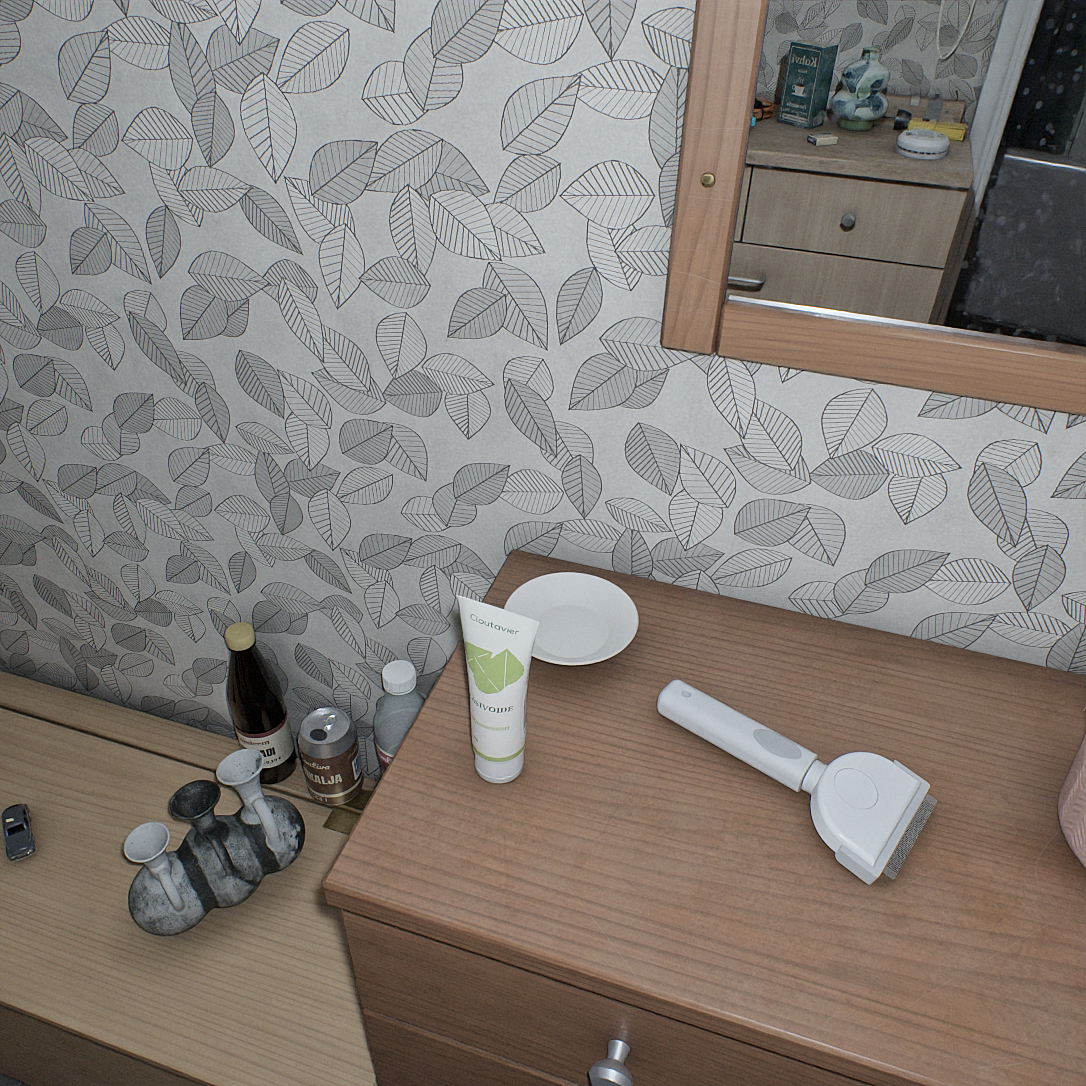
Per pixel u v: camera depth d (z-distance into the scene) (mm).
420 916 573
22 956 957
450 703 706
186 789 943
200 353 836
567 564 838
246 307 789
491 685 590
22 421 968
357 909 591
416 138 655
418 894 583
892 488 700
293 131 681
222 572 1012
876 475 698
